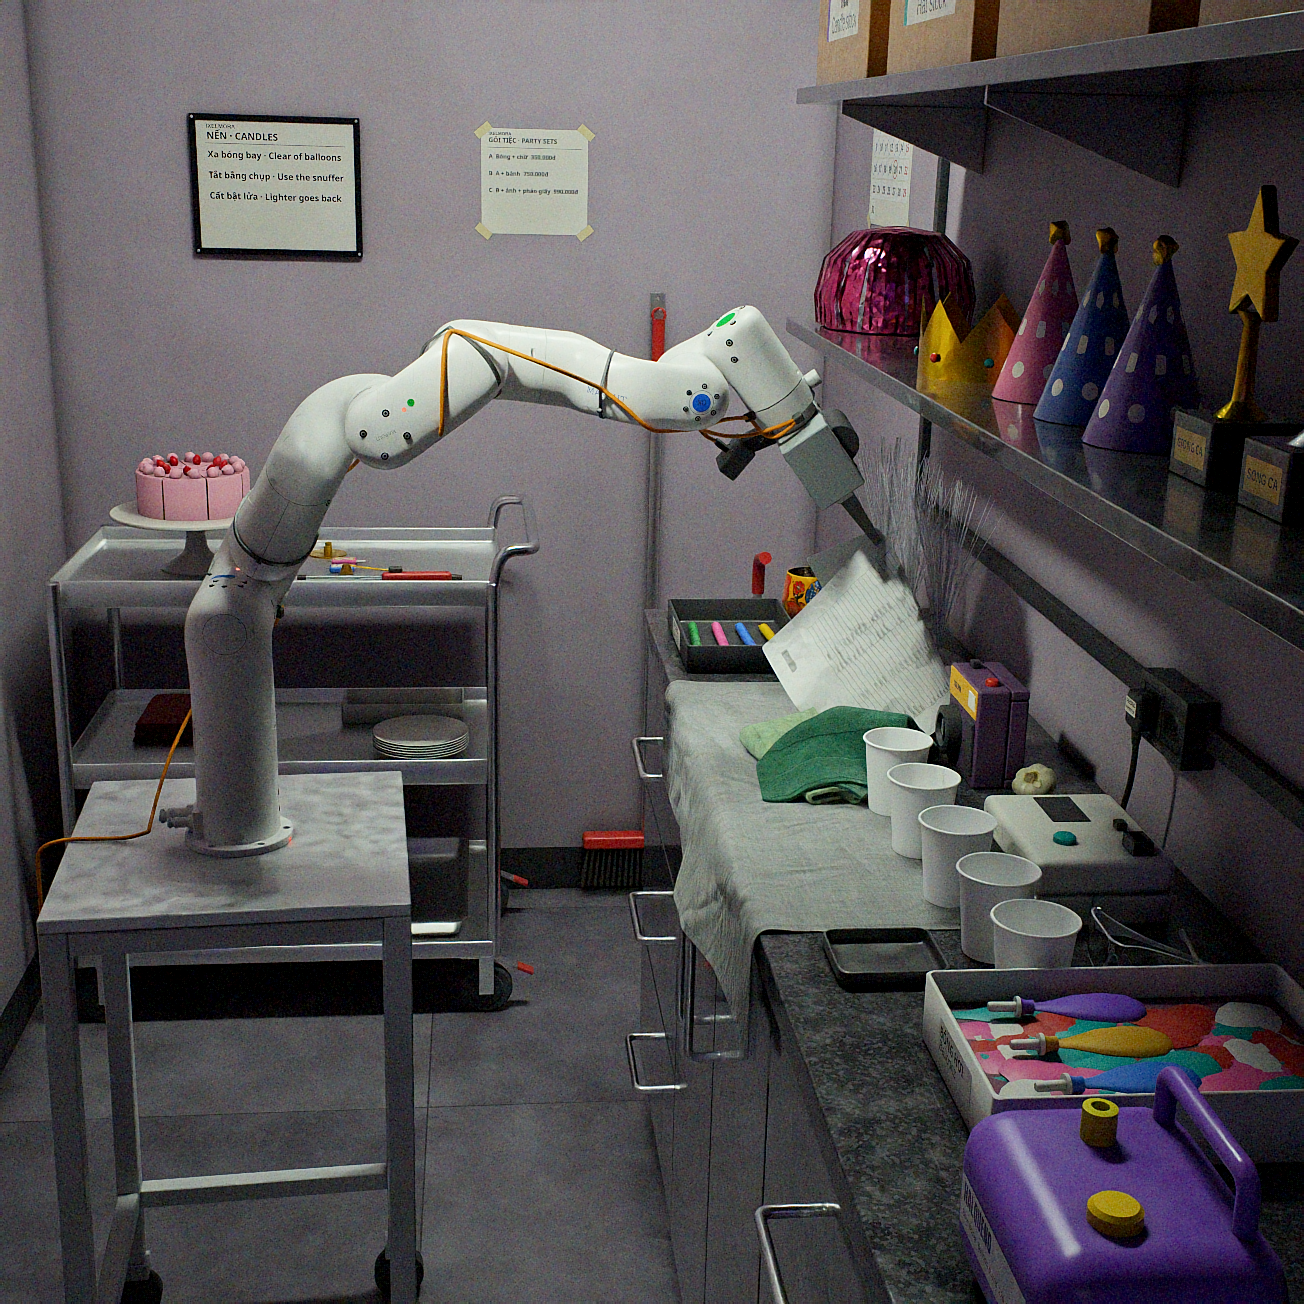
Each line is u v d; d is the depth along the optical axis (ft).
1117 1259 3.186
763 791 6.419
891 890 5.631
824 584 7.198
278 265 11.318
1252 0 3.514
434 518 11.887
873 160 10.347
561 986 11.280
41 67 10.848
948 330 6.243
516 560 12.027
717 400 6.365
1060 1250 3.211
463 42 11.050
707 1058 6.425
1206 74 4.189
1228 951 5.276
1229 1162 3.270
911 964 5.111
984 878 5.281
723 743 6.959
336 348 11.502
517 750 12.418
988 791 6.536
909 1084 4.477
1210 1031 4.540
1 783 10.093
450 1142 9.505
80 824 6.931
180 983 11.200
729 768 6.688
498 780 10.398
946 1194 4.012
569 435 11.819
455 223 11.354
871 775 6.247
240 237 11.217
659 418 6.361
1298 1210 3.994
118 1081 7.689
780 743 6.548
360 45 10.994
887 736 6.369
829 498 6.644
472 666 12.209
